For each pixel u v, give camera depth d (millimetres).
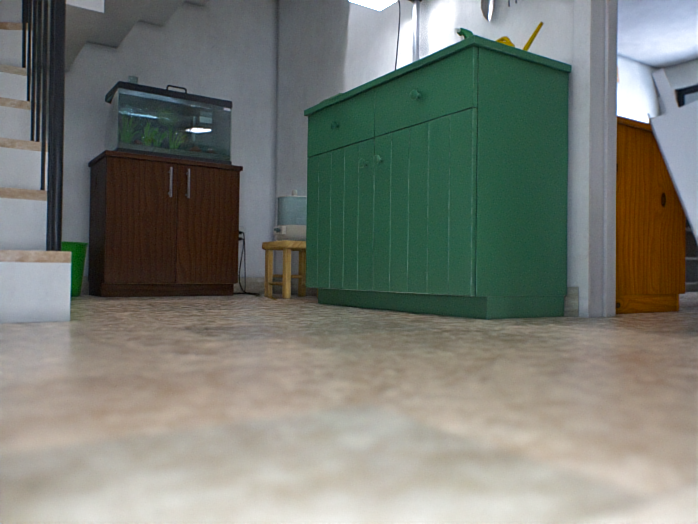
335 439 490
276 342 1159
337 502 356
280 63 3897
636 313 2248
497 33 2349
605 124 2039
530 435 511
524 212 1925
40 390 675
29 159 1940
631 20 5230
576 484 393
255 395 660
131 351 1006
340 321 1682
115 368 830
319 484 385
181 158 3160
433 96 1955
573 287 2021
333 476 401
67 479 390
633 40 5669
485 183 1829
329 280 2463
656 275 2337
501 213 1866
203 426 526
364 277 2256
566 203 2041
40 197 1753
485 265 1826
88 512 338
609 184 2037
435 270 1928
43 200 1757
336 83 3323
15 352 979
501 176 1868
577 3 2039
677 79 6296
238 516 334
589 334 1407
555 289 2005
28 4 2247
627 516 342
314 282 2562
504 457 448
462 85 1845
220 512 339
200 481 388
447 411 595
